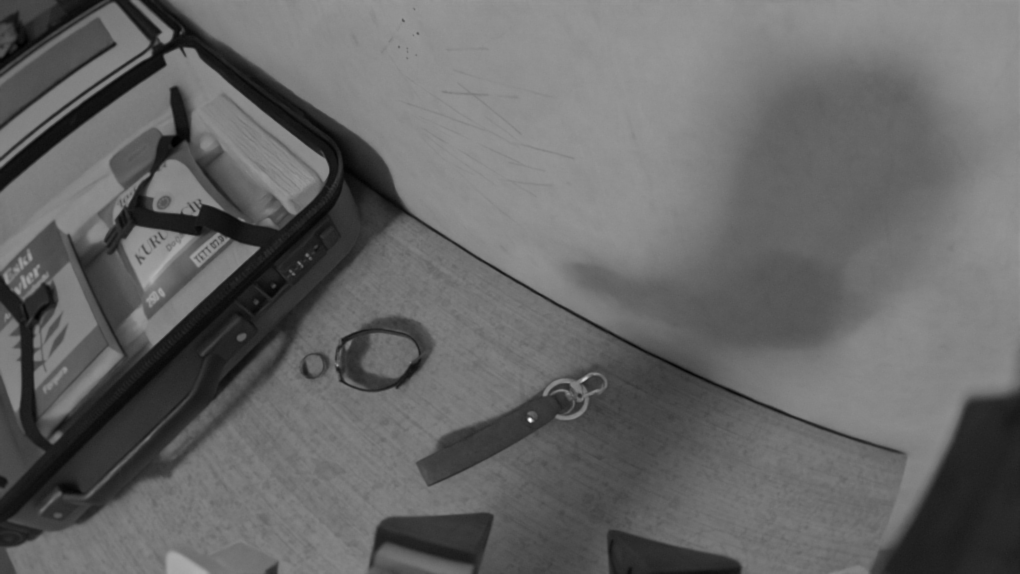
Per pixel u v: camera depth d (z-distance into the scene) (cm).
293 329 32.8
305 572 17.3
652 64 16.9
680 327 26.8
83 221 38.6
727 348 25.1
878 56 11.3
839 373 19.8
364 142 39.6
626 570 7.4
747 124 15.7
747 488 21.3
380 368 30.6
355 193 44.4
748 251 19.3
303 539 19.4
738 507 20.3
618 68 18.1
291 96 45.6
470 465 23.6
